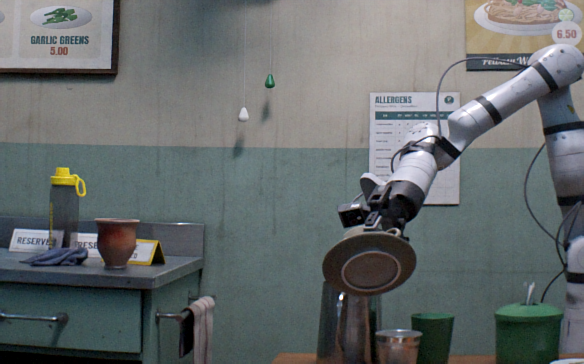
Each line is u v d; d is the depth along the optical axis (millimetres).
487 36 2633
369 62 2669
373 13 2690
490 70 2621
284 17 2721
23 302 2183
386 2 2690
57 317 2136
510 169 2570
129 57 2762
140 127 2725
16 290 2189
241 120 2634
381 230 1790
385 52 2668
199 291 2628
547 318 1819
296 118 2671
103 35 2763
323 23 2704
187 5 2764
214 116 2702
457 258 2550
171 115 2719
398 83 2649
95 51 2759
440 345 1802
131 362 2607
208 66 2727
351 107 2656
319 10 2711
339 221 2610
